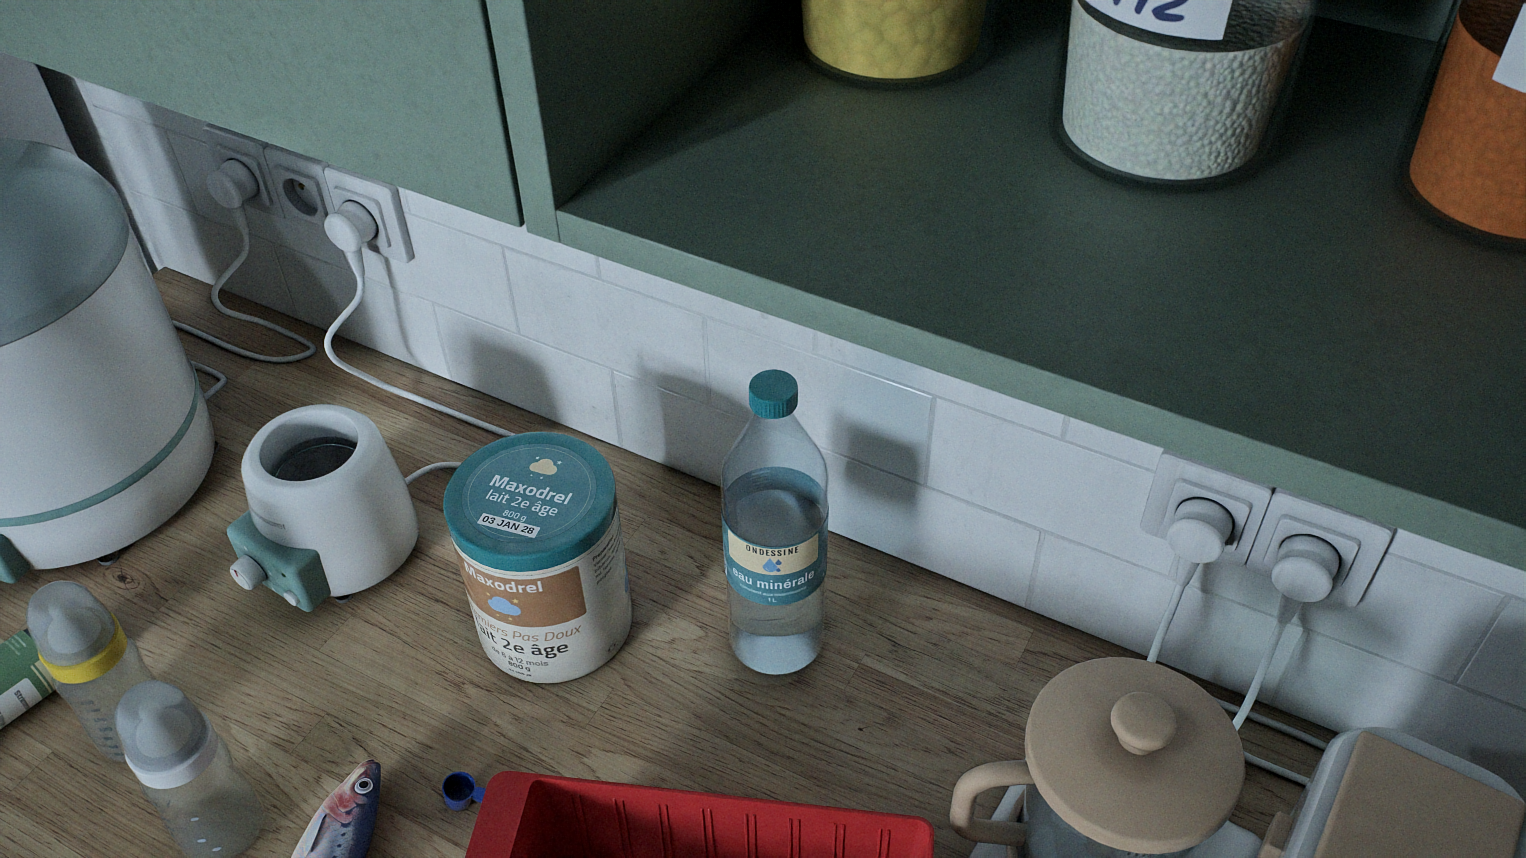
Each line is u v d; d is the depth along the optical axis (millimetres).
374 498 1067
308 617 1100
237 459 1231
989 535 1054
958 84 618
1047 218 543
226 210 1301
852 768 992
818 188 560
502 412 1270
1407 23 639
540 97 516
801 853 899
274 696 1046
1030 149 578
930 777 986
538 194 551
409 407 1277
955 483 1035
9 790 991
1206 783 768
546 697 1041
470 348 1246
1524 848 710
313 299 1328
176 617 1103
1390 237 530
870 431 1044
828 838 880
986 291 510
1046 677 1047
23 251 1169
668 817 889
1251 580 946
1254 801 968
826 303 509
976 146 581
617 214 550
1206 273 516
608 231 544
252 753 1010
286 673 1061
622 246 546
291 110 597
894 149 580
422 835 960
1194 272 516
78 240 1162
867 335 510
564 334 1160
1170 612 941
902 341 503
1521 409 460
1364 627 922
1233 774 774
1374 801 721
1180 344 487
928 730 1014
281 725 1027
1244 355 482
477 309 1200
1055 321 497
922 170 568
